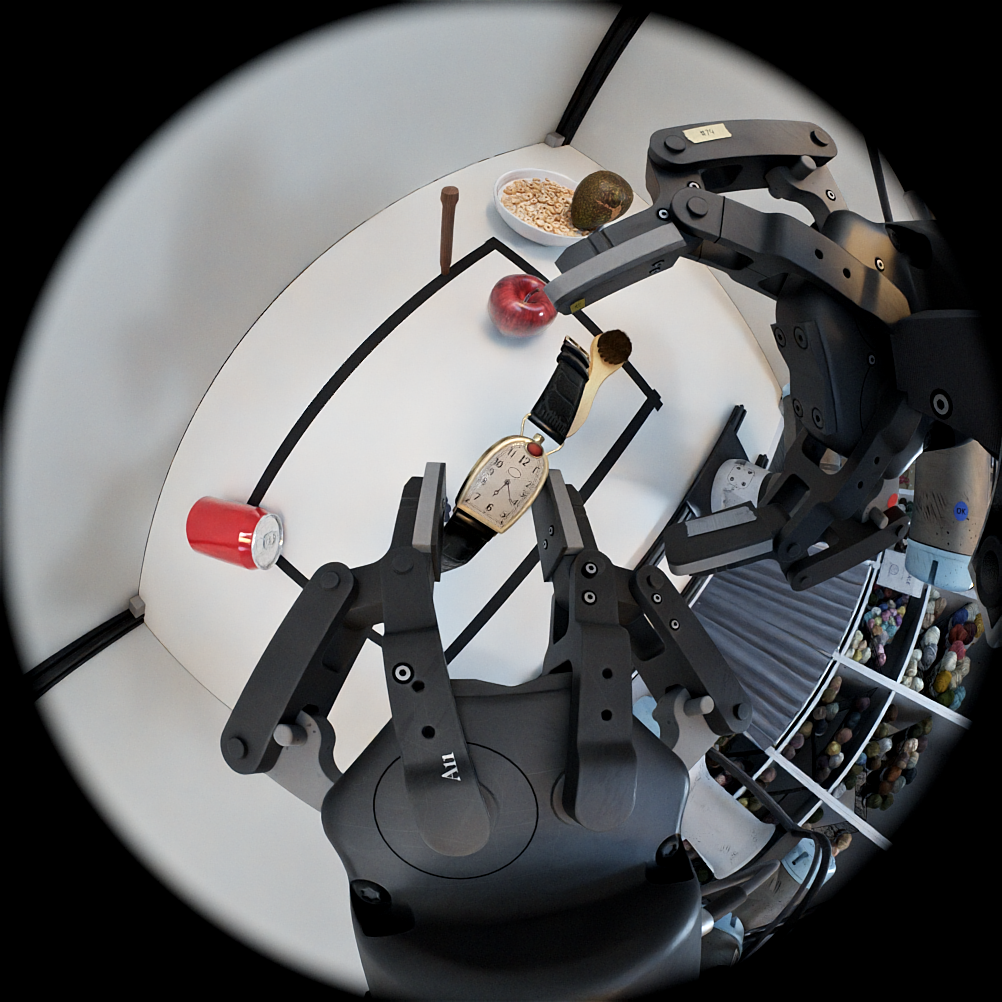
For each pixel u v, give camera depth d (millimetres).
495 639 367
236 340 228
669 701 58
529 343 324
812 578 61
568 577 77
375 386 293
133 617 191
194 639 259
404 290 281
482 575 351
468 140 195
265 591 289
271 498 280
